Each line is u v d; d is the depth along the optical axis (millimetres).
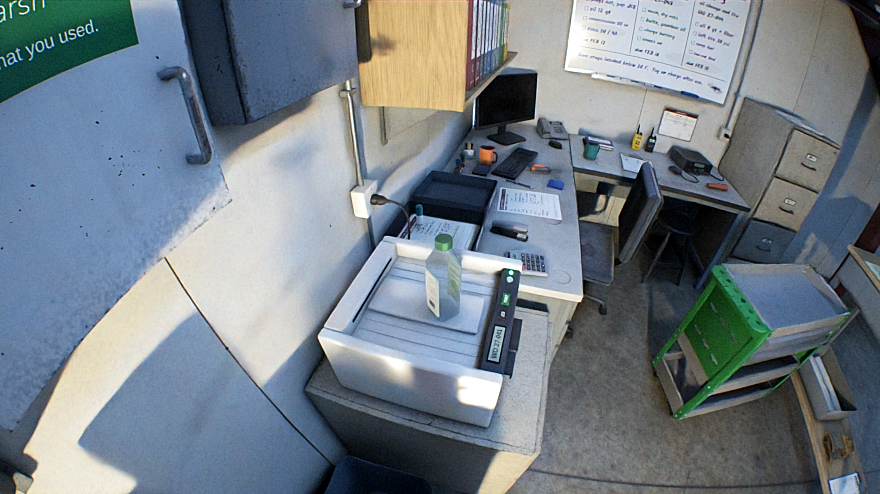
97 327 278
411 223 1277
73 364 240
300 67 450
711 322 1123
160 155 236
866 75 1073
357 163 855
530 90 1950
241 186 505
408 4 638
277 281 651
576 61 1909
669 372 1386
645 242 2148
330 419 911
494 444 710
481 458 773
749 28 1364
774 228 1569
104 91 163
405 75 754
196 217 295
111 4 136
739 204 1566
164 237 259
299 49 434
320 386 811
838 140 1467
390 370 661
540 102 2177
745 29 1368
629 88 1924
